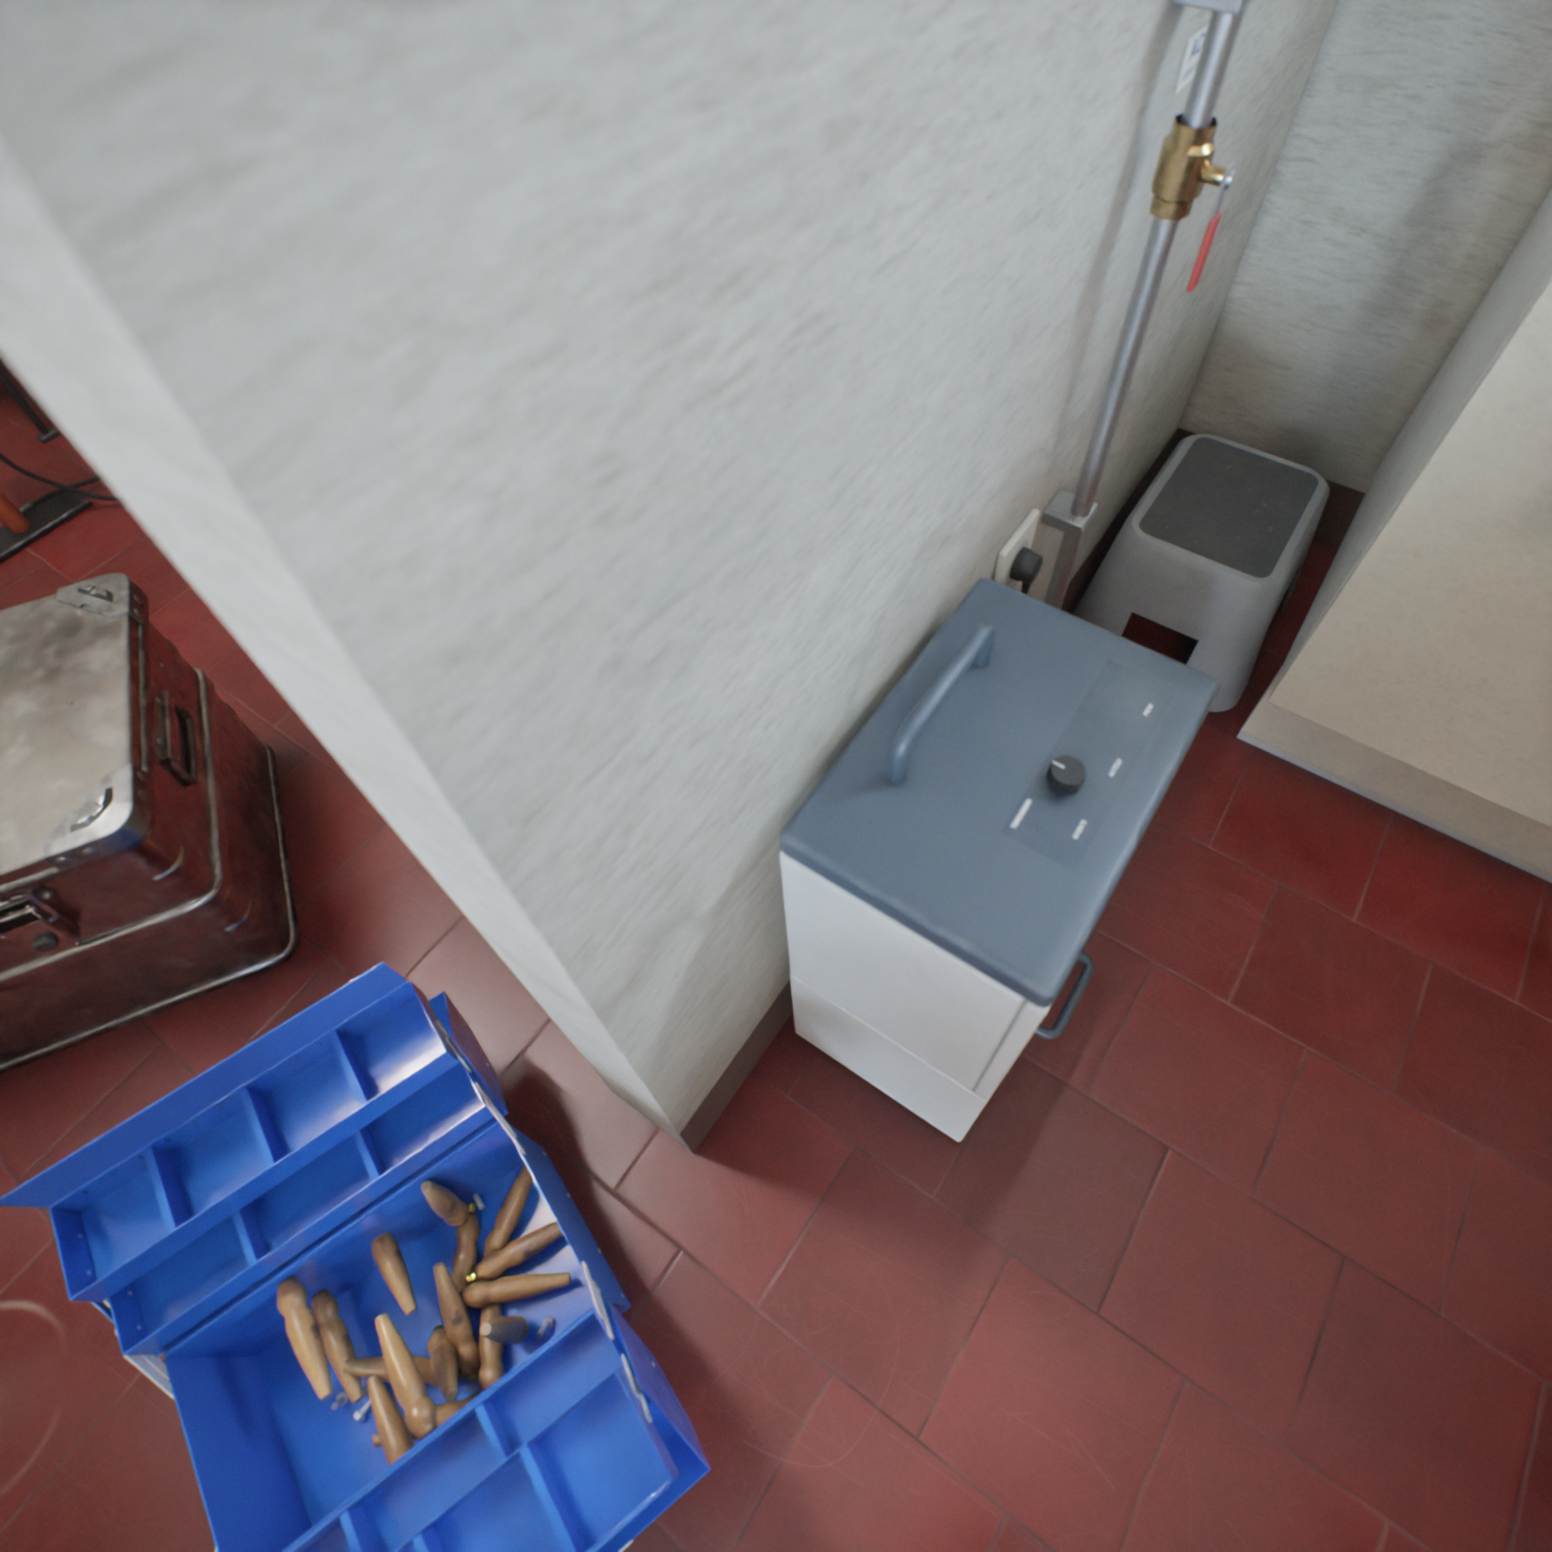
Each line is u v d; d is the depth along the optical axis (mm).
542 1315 917
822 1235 950
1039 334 684
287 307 213
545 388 294
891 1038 846
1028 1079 1031
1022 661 732
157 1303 789
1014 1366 877
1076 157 581
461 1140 877
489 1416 723
